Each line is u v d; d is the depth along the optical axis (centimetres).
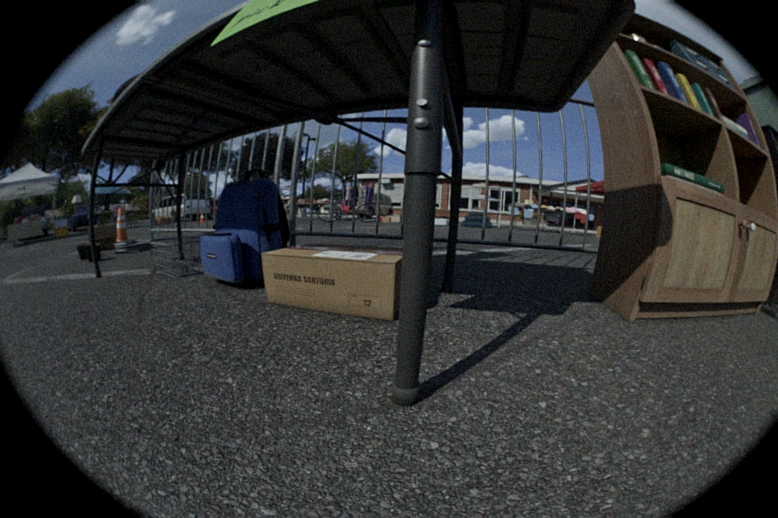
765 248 22.9
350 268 48.0
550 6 11.3
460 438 18.2
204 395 19.7
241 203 60.6
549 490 8.8
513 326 46.7
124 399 12.5
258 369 28.1
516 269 105.3
